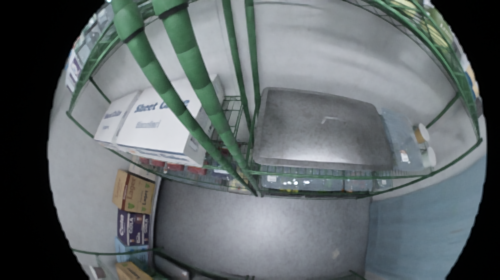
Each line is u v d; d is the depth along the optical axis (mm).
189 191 1472
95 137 387
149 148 338
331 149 392
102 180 643
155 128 369
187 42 81
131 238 717
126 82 441
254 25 283
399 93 404
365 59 337
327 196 1147
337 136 411
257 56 417
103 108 604
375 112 463
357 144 398
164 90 133
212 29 308
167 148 335
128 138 359
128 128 382
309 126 427
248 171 443
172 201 1406
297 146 398
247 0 201
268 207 1407
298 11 246
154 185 1279
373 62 333
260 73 489
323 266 1075
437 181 433
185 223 1300
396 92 407
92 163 514
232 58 393
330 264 1077
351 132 418
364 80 422
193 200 1427
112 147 445
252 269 1098
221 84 550
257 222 1338
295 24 290
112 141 372
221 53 404
